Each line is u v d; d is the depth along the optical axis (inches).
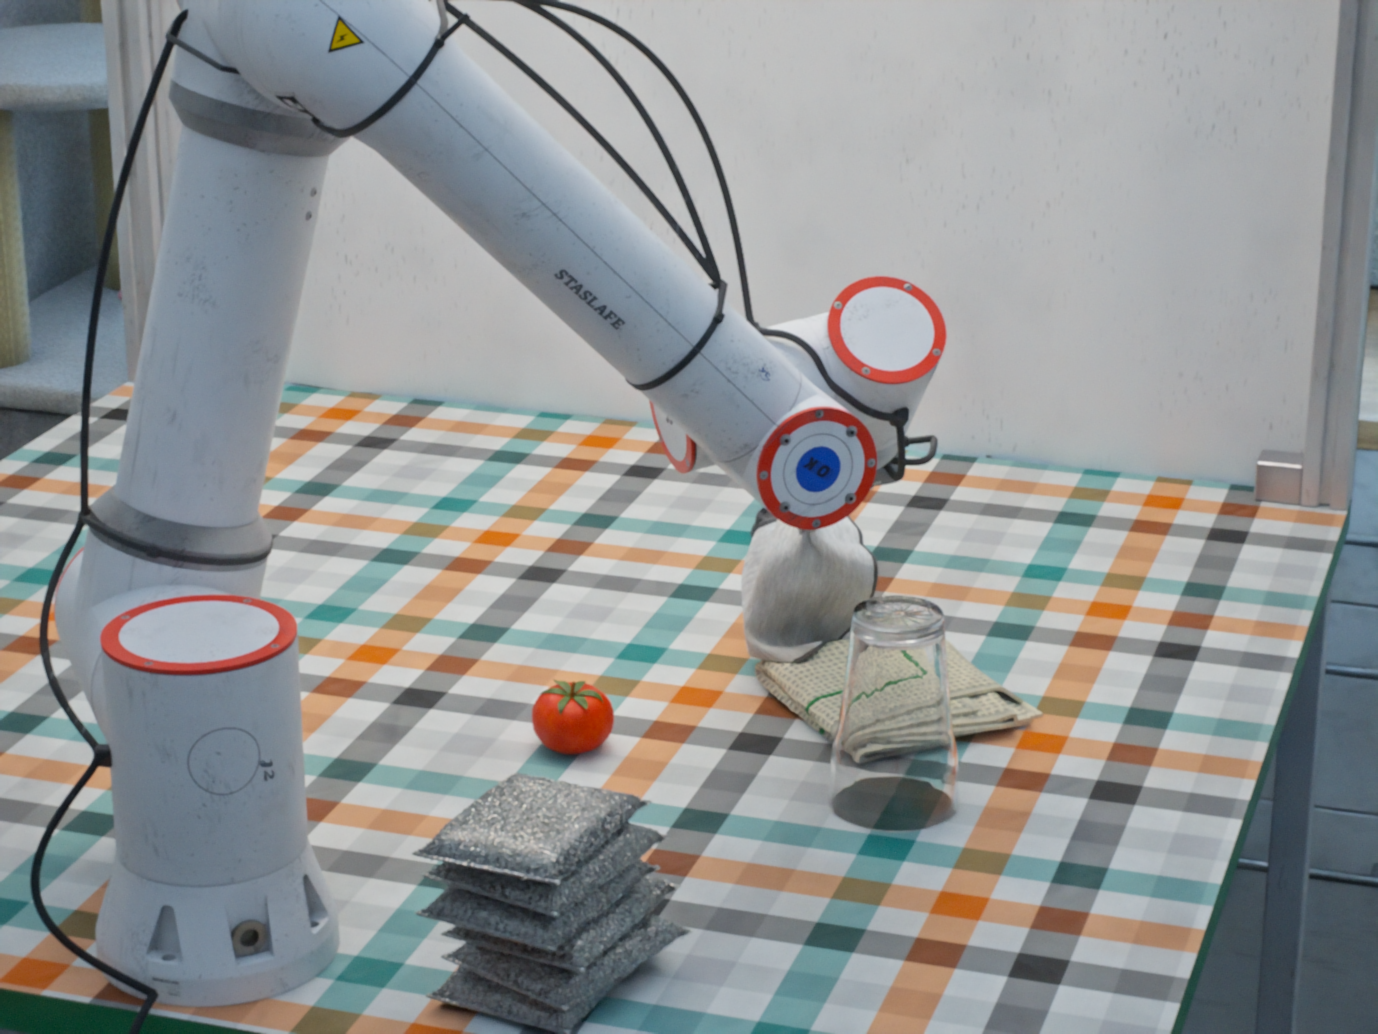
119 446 108.22
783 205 106.21
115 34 110.23
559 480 104.84
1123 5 100.16
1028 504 102.55
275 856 71.13
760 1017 70.47
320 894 72.74
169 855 70.34
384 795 81.53
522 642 91.40
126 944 71.30
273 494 103.55
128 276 113.53
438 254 111.37
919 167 104.41
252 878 70.85
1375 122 97.16
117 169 112.12
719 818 80.21
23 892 76.33
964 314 105.64
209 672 68.67
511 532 100.11
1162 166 101.59
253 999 71.15
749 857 78.09
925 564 97.38
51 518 101.39
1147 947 73.59
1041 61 101.94
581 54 106.67
